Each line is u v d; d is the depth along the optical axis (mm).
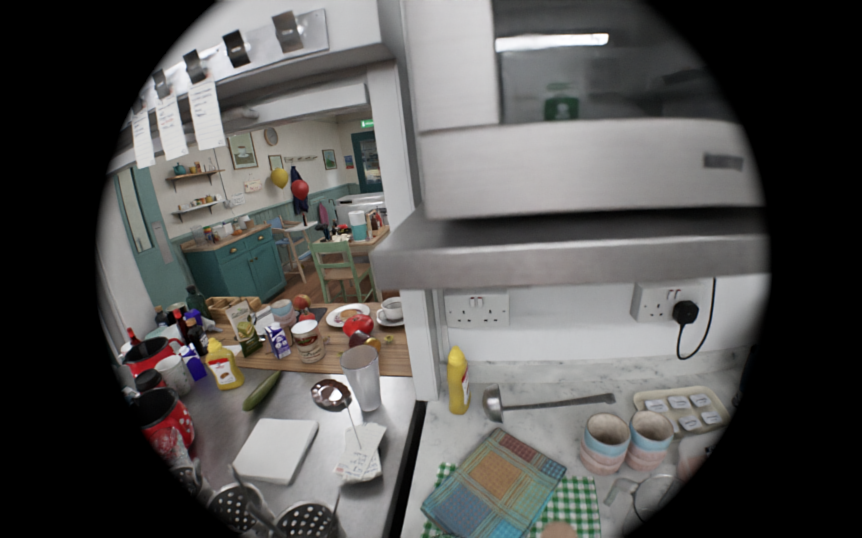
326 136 5766
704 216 200
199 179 2923
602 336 688
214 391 798
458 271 191
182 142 470
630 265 174
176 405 589
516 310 694
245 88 488
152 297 1824
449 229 232
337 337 1030
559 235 189
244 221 3198
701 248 163
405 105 515
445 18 147
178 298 2032
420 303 624
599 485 471
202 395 781
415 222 269
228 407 736
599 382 708
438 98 163
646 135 154
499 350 741
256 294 3205
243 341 936
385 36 404
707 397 576
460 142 170
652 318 611
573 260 178
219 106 544
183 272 2715
